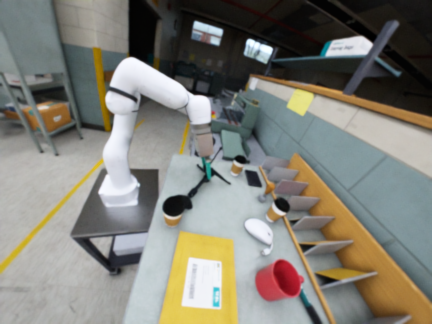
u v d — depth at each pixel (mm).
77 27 1224
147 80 320
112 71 1720
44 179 1085
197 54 5732
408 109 3692
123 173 473
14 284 553
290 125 916
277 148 1028
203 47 5579
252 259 380
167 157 1903
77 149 1522
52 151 1374
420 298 235
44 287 589
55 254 718
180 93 368
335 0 1615
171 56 4693
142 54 5521
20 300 520
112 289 685
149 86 329
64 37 1257
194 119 431
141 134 2210
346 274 335
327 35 3450
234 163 666
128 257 698
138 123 2497
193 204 499
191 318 234
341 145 544
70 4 1102
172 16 3605
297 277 286
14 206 833
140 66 306
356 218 436
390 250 327
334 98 594
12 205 833
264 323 260
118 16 1540
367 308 313
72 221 905
